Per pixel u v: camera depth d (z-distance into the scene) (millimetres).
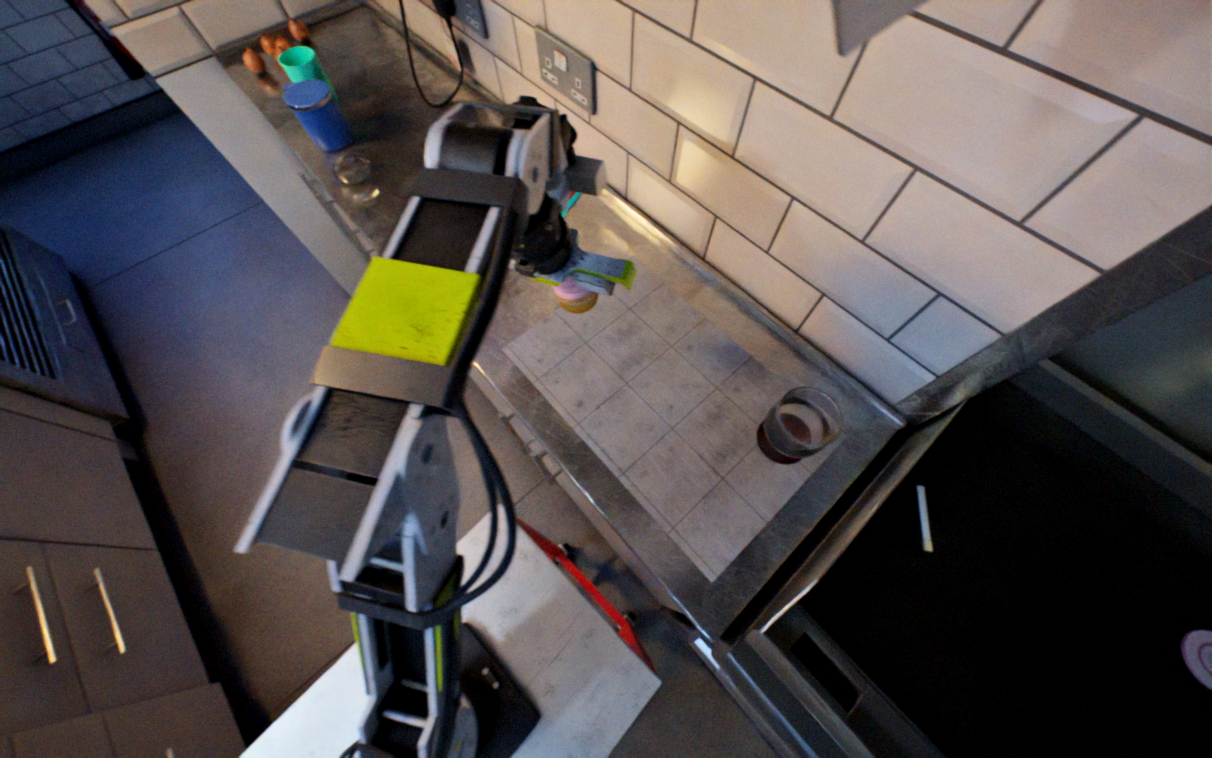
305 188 1417
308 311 1829
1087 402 569
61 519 1101
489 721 472
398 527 248
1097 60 297
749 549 566
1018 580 516
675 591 546
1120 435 564
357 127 958
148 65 1013
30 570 924
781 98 483
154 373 1706
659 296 745
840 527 549
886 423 641
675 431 637
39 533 1032
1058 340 419
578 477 610
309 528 206
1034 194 367
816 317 643
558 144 346
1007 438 593
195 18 1013
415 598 267
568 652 524
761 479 605
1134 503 553
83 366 1506
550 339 709
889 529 542
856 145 452
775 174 546
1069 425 600
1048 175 352
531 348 702
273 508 210
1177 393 574
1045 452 583
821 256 569
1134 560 524
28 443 1167
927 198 430
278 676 1260
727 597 542
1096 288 372
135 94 2308
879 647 487
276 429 1597
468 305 249
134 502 1333
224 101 1143
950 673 476
